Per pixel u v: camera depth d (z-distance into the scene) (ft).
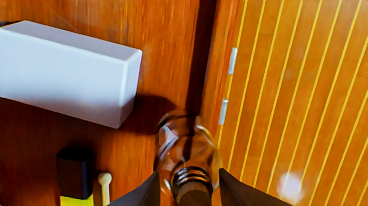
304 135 4.029
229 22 0.744
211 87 0.809
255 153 4.254
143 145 0.993
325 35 3.549
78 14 0.874
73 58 0.791
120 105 0.819
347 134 3.919
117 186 1.073
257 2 3.556
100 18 0.867
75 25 0.888
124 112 0.861
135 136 0.986
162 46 0.862
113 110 0.825
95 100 0.824
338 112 3.840
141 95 0.929
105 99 0.818
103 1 0.848
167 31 0.844
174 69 0.880
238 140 4.231
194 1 0.803
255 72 3.850
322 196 4.300
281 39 3.653
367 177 4.077
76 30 0.893
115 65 0.777
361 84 3.669
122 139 0.999
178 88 0.899
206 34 0.828
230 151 4.315
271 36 3.661
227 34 0.755
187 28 0.831
